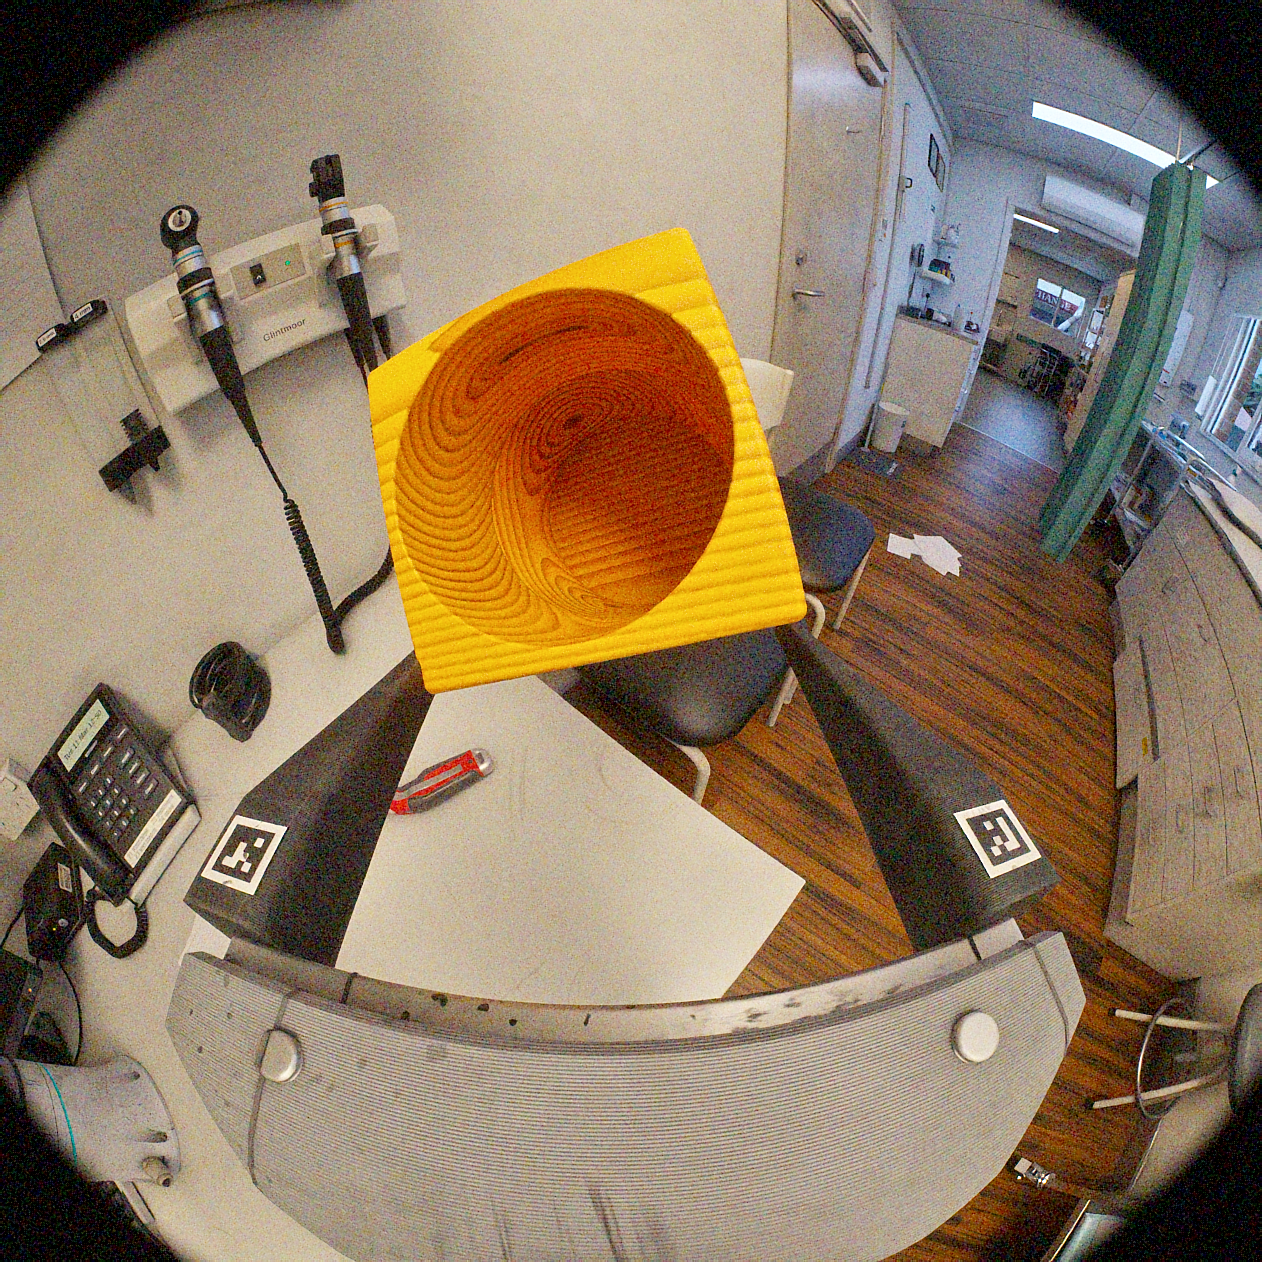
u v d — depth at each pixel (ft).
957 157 4.587
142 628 1.044
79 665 0.819
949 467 7.672
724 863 1.049
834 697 0.297
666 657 2.490
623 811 1.160
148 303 0.496
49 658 0.688
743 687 2.414
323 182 0.605
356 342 1.156
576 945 0.919
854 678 0.296
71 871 0.693
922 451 7.820
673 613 0.267
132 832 0.825
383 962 0.850
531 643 0.303
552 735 1.325
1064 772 3.191
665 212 1.877
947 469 7.592
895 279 5.398
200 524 1.123
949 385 6.480
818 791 3.469
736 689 2.397
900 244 4.823
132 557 0.922
